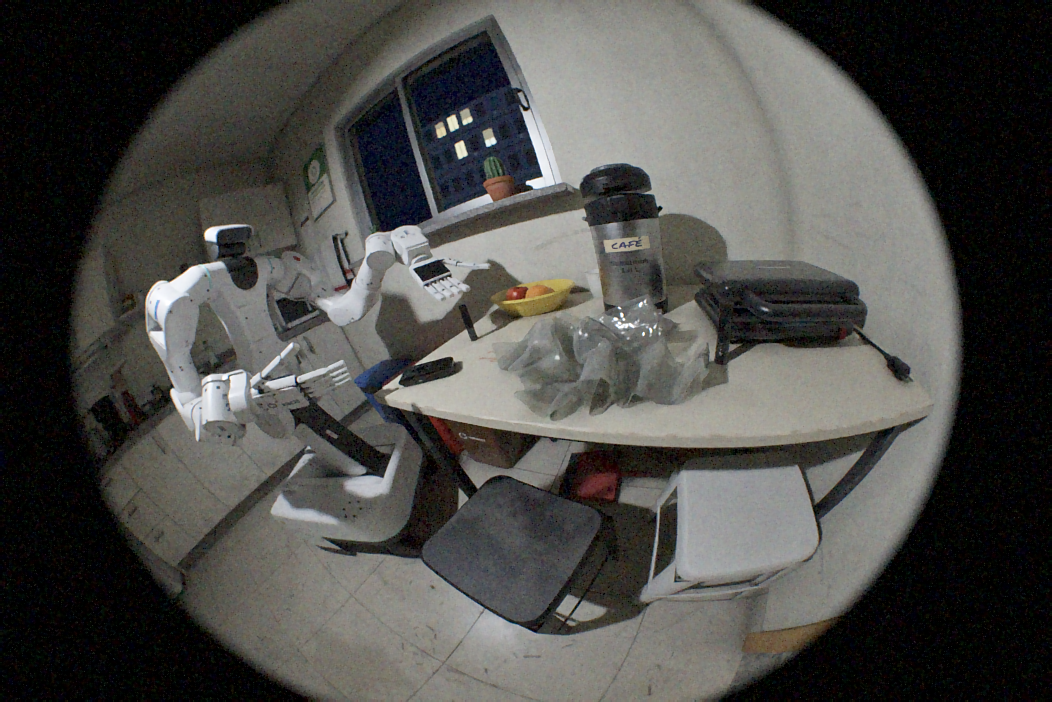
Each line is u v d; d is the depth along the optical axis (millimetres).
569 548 327
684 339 352
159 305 179
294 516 490
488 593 264
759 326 258
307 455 795
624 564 514
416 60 473
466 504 463
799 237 361
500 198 638
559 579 273
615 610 370
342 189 939
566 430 252
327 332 1460
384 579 546
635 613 340
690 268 593
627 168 338
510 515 421
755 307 218
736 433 171
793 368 205
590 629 327
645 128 436
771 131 260
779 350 245
